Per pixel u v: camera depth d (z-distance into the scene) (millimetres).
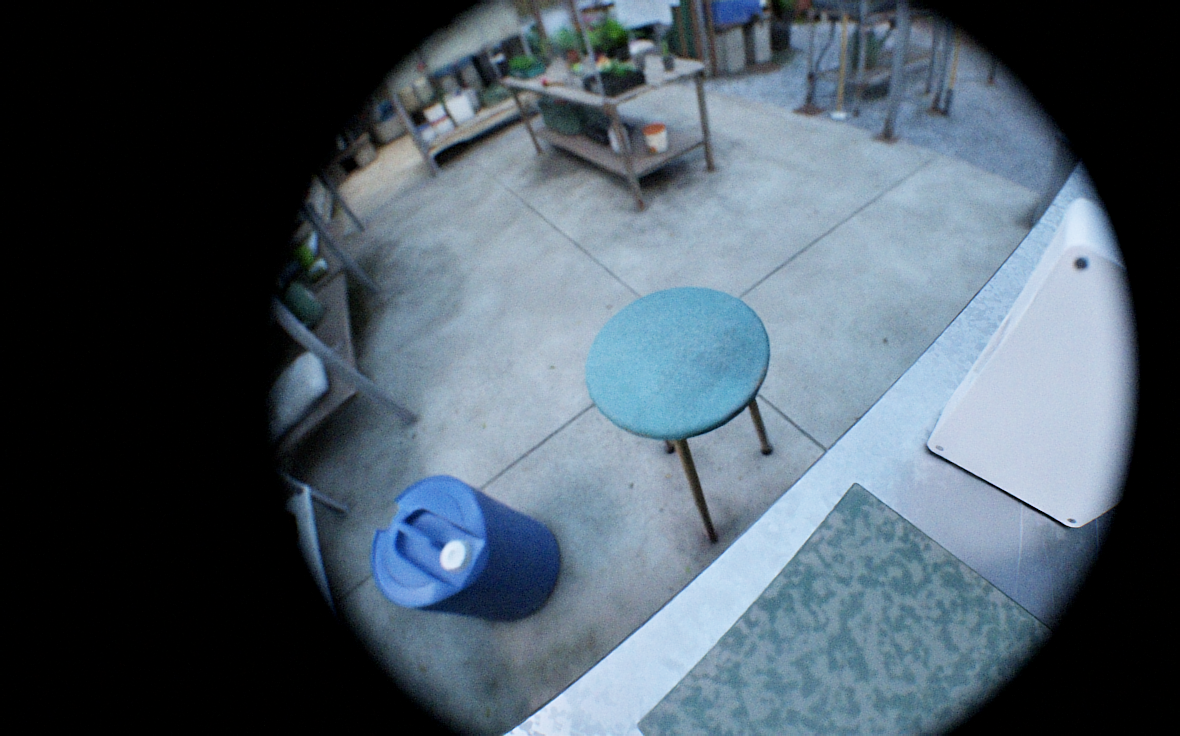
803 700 130
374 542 722
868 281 1453
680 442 624
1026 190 1674
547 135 2445
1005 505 161
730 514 1032
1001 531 155
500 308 1691
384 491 1225
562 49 2181
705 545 995
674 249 1743
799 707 129
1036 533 151
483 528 735
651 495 1095
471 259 1982
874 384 1194
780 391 1230
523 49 2782
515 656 889
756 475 1083
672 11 3358
